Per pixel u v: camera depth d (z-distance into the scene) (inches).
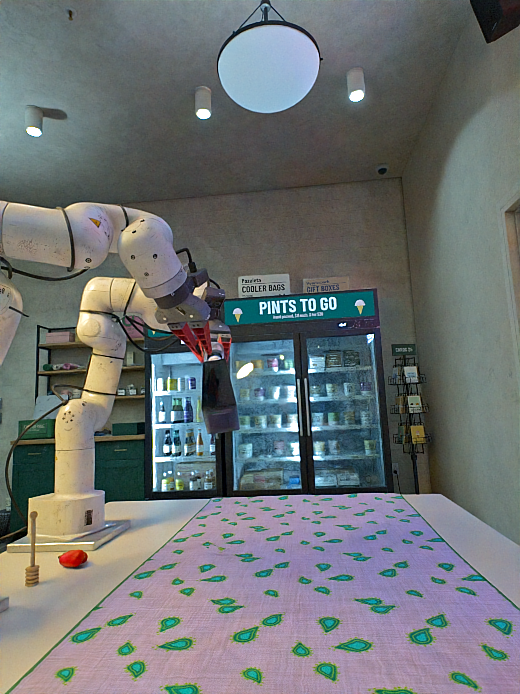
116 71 121.60
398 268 178.49
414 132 154.52
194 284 30.99
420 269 163.22
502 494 105.50
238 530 38.18
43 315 192.25
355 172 178.59
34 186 178.89
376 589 24.87
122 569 30.10
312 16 107.51
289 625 21.20
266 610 22.86
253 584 26.29
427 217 151.17
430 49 119.25
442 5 106.62
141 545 35.36
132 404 182.80
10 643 21.05
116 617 22.94
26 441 162.26
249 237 186.98
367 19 109.13
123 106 135.11
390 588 24.93
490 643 19.06
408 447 169.03
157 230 26.35
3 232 24.45
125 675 17.86
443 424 146.93
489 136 101.40
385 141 158.82
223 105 136.40
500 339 101.23
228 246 187.50
